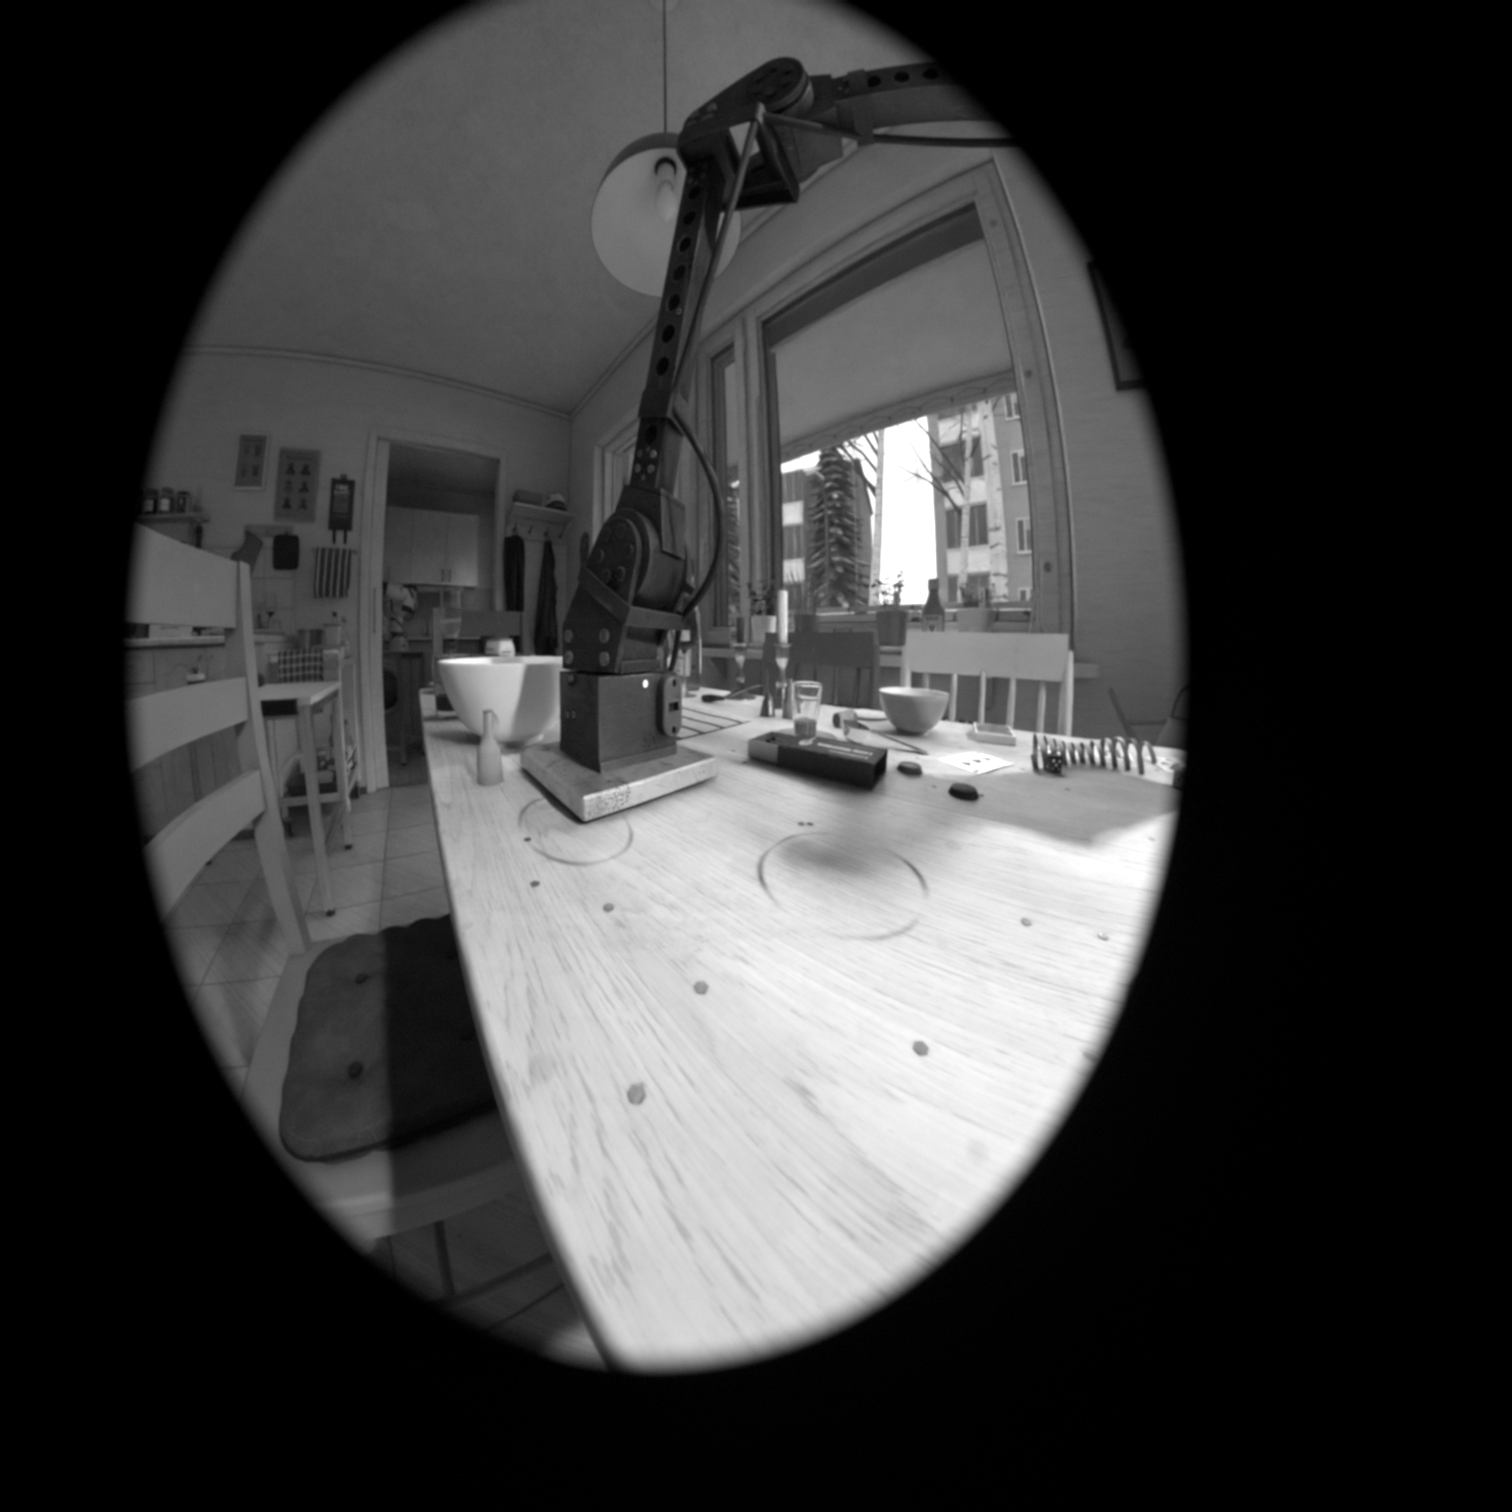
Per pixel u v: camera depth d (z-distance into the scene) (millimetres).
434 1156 230
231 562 333
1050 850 169
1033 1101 57
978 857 186
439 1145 241
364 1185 180
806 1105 83
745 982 132
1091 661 603
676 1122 82
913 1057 88
